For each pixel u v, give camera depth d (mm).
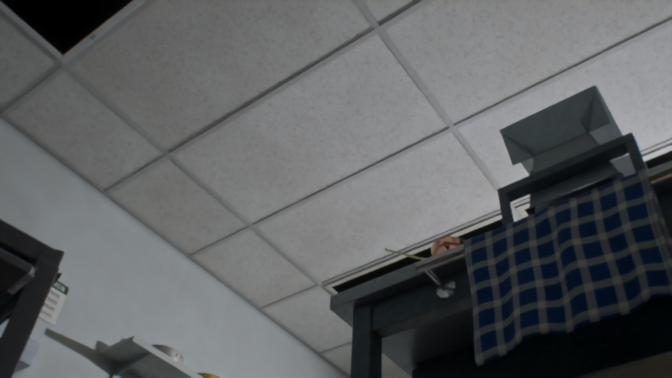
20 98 2937
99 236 3234
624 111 2833
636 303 784
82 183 3274
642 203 855
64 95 2917
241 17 2594
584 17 2522
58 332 2843
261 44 2678
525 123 1310
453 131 2954
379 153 3076
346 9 2546
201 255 3694
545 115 1290
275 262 3707
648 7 2479
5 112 3000
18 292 1523
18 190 2950
